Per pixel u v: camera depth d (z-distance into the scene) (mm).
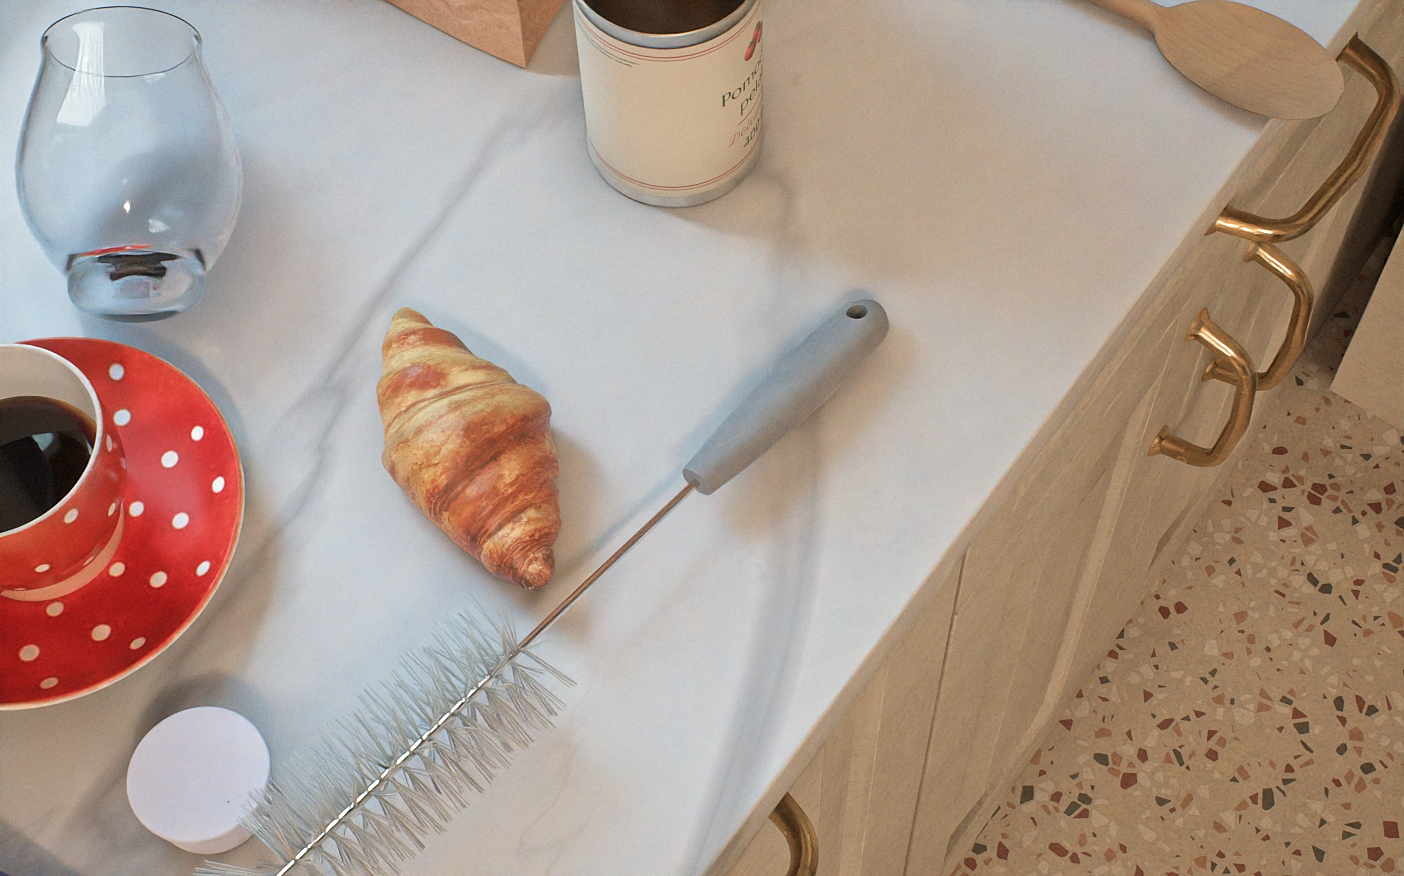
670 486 836
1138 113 919
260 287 885
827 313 873
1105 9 947
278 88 935
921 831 1323
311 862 704
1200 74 921
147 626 796
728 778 778
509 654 773
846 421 849
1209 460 1251
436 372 824
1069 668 1518
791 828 829
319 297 882
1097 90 925
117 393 846
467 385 822
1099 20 944
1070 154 909
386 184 909
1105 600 1483
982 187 902
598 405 855
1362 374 1728
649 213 899
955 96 925
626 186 897
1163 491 1434
